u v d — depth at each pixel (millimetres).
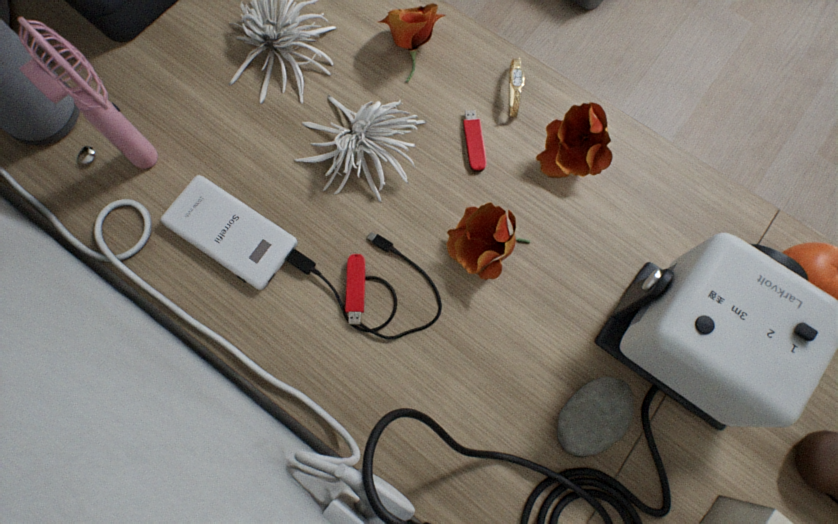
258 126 659
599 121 593
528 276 610
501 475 556
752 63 1486
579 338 592
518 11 1530
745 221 627
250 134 656
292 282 608
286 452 465
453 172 643
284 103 667
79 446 210
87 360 311
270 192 636
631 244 620
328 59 676
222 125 659
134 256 616
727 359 446
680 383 499
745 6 1534
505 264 614
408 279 609
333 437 566
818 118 1443
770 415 440
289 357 587
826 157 1414
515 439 565
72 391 254
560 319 598
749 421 470
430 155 649
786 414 436
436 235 623
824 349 448
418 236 622
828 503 550
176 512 217
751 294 460
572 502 550
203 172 643
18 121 600
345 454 561
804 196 1386
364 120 620
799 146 1422
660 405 574
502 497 551
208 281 609
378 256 616
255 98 668
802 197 1385
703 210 631
